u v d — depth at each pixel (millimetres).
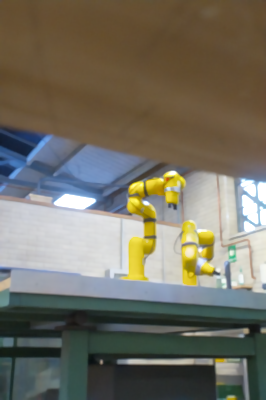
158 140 340
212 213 6573
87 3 211
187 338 2110
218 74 263
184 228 2446
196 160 374
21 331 3059
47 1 210
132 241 2391
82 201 8354
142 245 2397
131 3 211
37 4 212
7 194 10661
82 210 6198
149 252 2453
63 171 9091
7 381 4940
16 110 300
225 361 5882
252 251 5783
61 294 1698
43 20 221
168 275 6585
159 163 8043
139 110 300
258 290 5593
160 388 2191
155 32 229
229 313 2056
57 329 1883
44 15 218
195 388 2281
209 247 2547
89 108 297
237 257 5994
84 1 210
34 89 277
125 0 209
